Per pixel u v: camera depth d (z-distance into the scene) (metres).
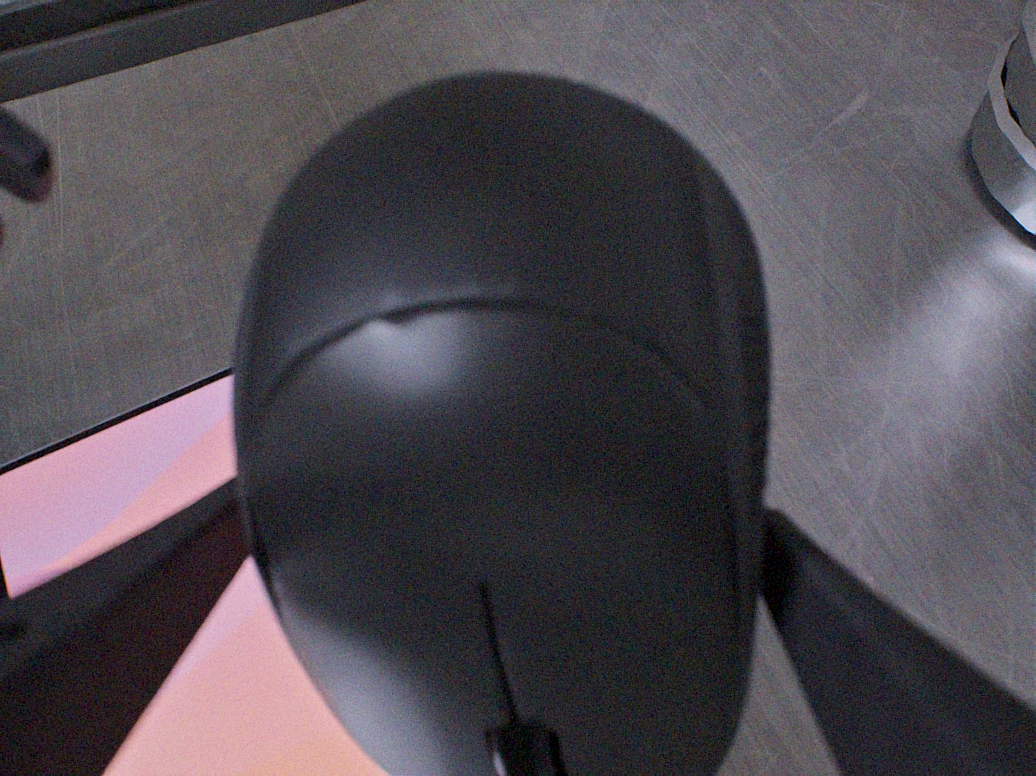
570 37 0.311
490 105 0.088
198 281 0.257
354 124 0.094
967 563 0.202
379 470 0.081
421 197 0.083
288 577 0.091
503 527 0.081
